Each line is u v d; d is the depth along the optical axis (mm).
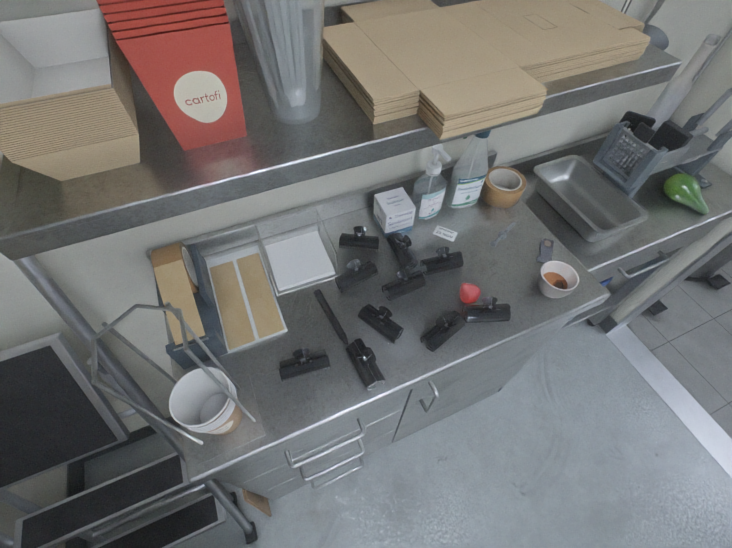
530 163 1055
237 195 393
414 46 478
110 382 769
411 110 436
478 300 761
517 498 1332
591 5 565
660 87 1063
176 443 886
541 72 473
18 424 698
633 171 916
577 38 499
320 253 808
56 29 389
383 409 831
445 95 412
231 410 538
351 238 808
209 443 594
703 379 1596
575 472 1383
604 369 1615
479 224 882
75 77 388
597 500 1332
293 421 619
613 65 521
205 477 575
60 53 399
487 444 1433
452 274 797
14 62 371
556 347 1671
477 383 1068
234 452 591
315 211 851
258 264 788
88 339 665
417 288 756
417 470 1378
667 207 1010
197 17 305
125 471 1361
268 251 809
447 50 473
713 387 1577
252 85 476
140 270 795
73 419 731
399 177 904
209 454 585
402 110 430
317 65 403
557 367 1617
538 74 473
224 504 1093
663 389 1566
